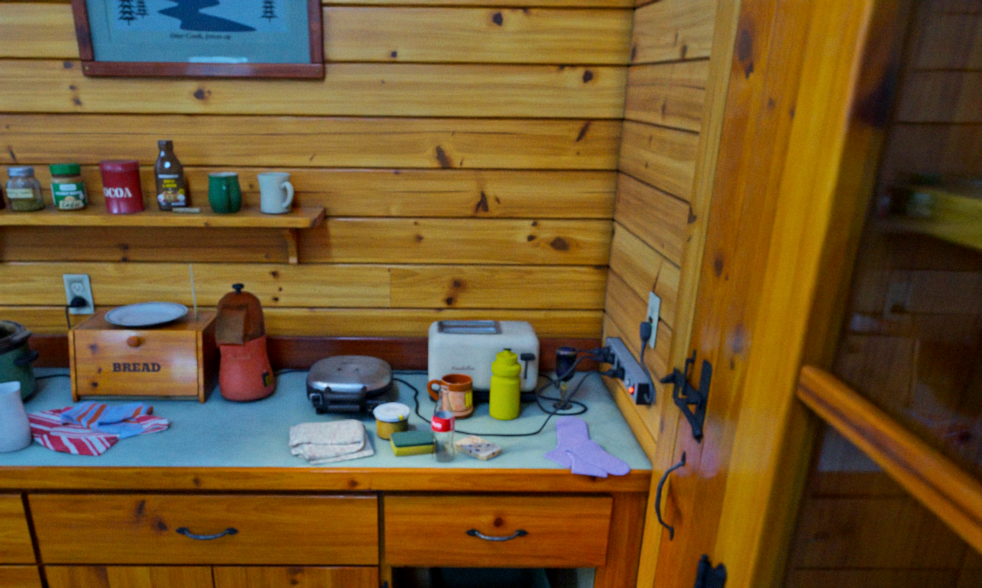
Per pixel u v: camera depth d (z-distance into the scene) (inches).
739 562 15.64
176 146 77.54
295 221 73.77
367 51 74.12
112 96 75.64
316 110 76.24
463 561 68.47
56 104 75.91
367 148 77.70
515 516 66.63
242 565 68.90
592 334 85.71
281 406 76.70
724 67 48.25
